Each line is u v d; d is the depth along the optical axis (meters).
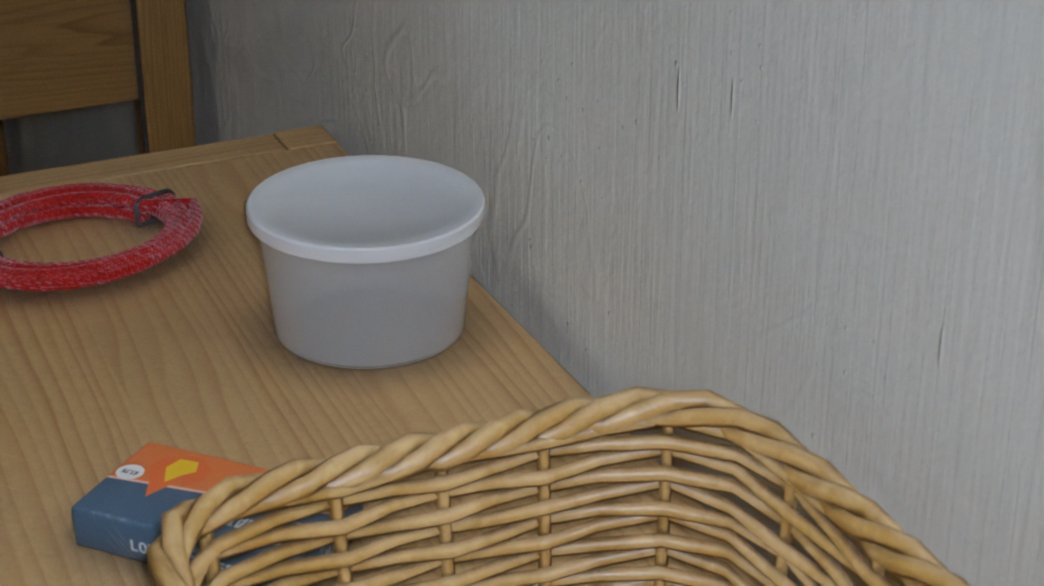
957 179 0.720
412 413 0.983
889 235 0.767
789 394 0.861
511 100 1.081
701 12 0.871
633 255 0.977
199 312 1.081
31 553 0.872
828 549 0.723
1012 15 0.674
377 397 0.997
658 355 0.972
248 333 1.059
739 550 0.773
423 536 0.756
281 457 0.945
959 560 0.763
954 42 0.707
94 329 1.063
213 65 1.636
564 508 0.775
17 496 0.913
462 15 1.123
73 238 1.166
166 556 0.677
